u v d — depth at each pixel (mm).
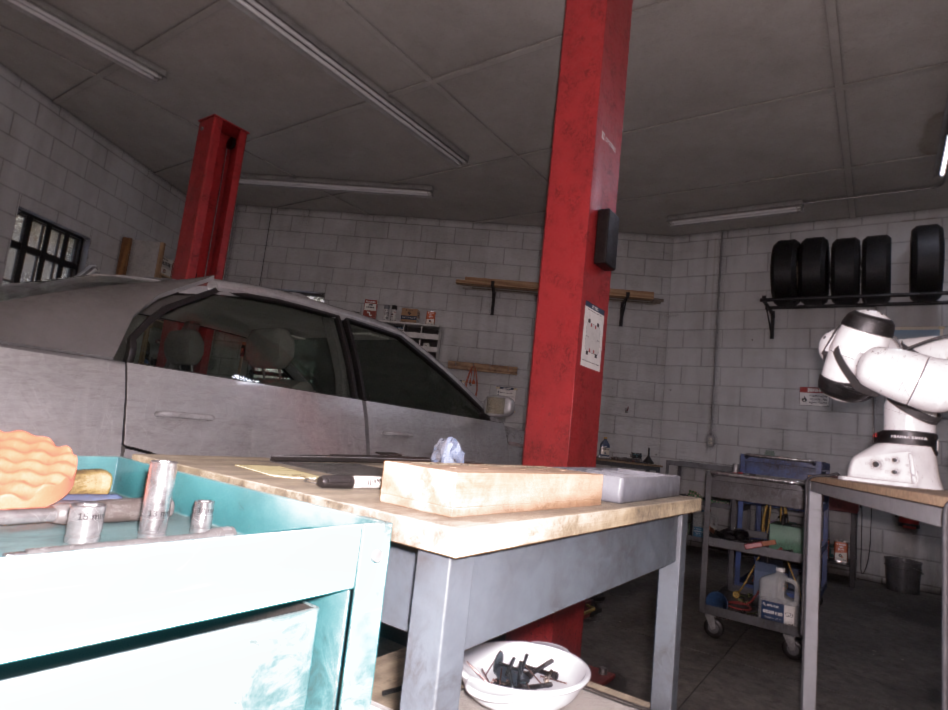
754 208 5631
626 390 6467
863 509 5231
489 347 6669
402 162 5534
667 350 6480
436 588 462
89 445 1556
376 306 6729
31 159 4922
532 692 830
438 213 6751
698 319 6344
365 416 2462
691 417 6213
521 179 5622
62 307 1642
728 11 3229
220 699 345
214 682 342
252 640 362
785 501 2933
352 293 6903
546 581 608
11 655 248
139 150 5910
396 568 553
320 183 6074
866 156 4551
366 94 4309
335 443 2259
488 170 5506
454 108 4505
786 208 5469
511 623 551
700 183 5303
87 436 1557
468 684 836
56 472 520
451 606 461
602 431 6427
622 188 5579
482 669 944
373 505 513
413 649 465
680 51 3592
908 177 4799
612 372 6508
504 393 6579
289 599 364
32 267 5202
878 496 1140
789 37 3375
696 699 2248
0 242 4714
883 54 3430
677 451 6236
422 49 3841
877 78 3628
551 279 2429
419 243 6917
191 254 4185
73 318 1634
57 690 276
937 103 3821
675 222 6065
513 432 3425
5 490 478
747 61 3617
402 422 2619
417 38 3737
